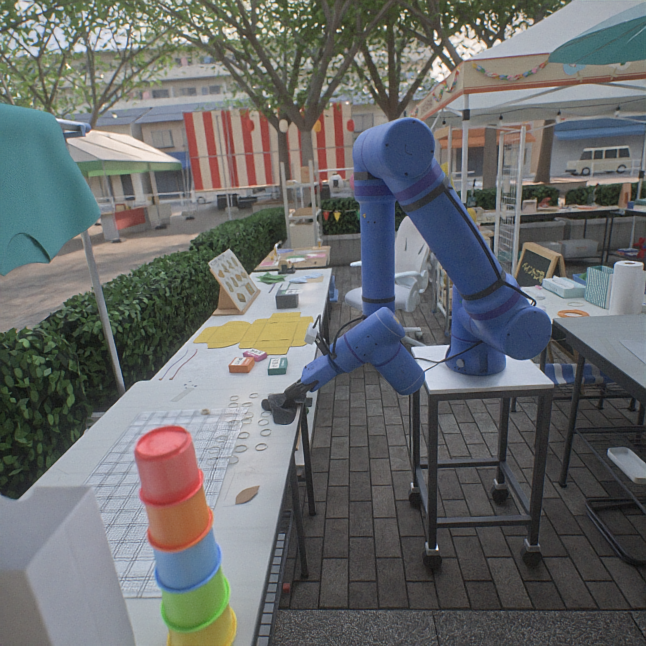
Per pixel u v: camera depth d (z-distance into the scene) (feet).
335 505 6.343
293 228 17.113
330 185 19.548
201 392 4.658
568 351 8.895
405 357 3.977
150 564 2.595
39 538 1.672
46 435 4.607
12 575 1.253
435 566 5.236
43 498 1.609
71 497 1.599
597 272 6.683
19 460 4.172
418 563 5.327
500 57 9.388
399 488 6.583
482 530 5.733
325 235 21.681
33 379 4.513
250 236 13.624
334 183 19.402
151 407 4.423
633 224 19.621
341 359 3.911
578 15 11.419
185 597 1.920
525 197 20.514
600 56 8.773
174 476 1.754
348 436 7.969
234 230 13.297
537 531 5.033
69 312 6.489
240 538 2.744
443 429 7.953
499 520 5.013
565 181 51.515
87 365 6.198
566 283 7.377
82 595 1.490
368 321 3.876
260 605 2.311
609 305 6.572
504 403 5.713
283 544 5.419
